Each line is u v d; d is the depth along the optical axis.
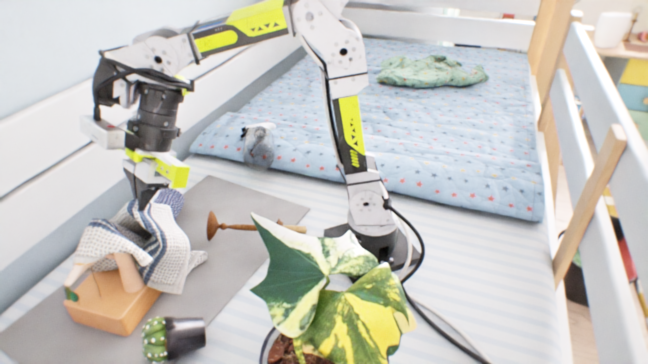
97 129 0.542
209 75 1.167
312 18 0.577
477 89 1.392
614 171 0.627
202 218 0.876
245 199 0.928
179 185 0.581
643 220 0.503
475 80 1.385
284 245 0.473
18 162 0.698
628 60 2.560
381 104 1.300
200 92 1.143
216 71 1.195
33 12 0.715
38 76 0.748
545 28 1.653
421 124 1.186
